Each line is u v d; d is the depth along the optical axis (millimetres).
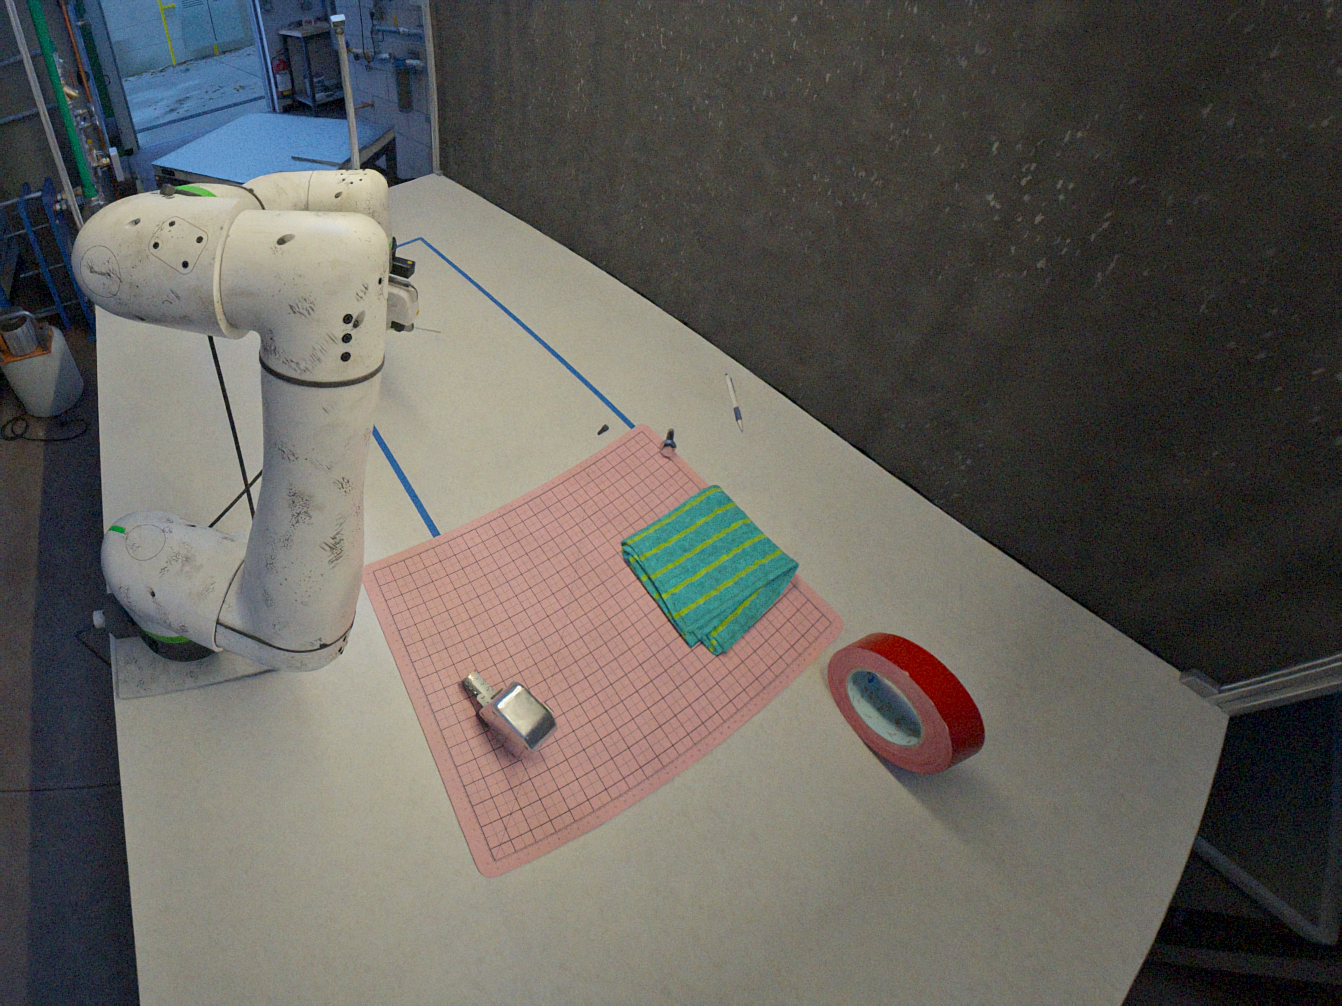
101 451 941
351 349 331
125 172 2939
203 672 490
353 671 447
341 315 329
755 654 208
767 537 291
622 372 688
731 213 570
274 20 4907
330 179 752
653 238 779
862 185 312
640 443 550
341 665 460
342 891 201
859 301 320
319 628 345
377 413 847
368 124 2138
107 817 616
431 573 535
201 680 479
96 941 354
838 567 210
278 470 368
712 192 608
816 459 330
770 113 461
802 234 422
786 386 445
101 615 562
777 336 470
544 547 492
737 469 410
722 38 524
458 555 543
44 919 395
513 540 525
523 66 1092
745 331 544
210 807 322
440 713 353
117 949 338
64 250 2269
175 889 235
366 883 202
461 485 648
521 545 512
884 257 282
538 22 991
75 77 2601
